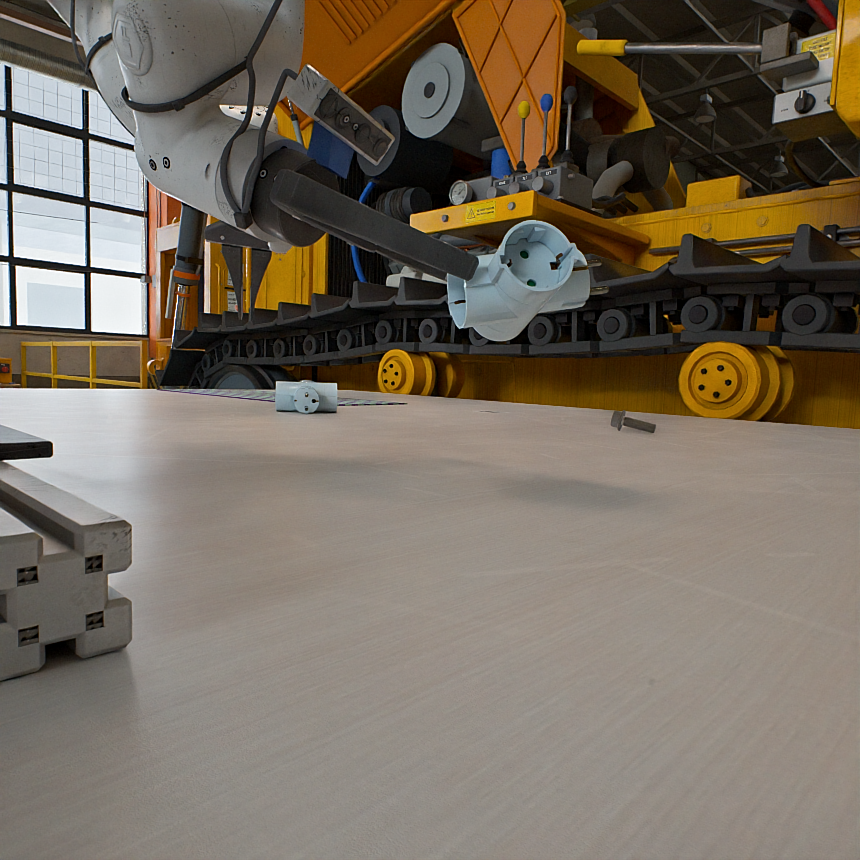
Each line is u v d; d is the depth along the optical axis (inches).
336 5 101.02
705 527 11.64
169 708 4.92
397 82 117.26
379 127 18.58
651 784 4.22
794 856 3.63
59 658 5.67
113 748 4.39
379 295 79.83
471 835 3.70
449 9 95.68
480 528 10.95
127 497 12.35
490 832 3.73
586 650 6.24
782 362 55.85
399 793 4.04
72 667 5.52
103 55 30.04
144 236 482.73
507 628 6.71
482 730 4.78
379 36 102.55
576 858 3.55
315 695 5.20
